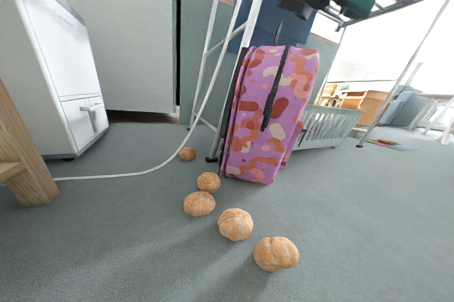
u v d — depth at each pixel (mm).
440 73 4079
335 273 204
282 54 276
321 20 3054
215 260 203
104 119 591
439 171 661
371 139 1221
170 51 777
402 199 405
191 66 849
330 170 539
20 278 163
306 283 189
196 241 226
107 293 160
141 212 267
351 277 202
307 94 267
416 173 606
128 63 738
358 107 1842
